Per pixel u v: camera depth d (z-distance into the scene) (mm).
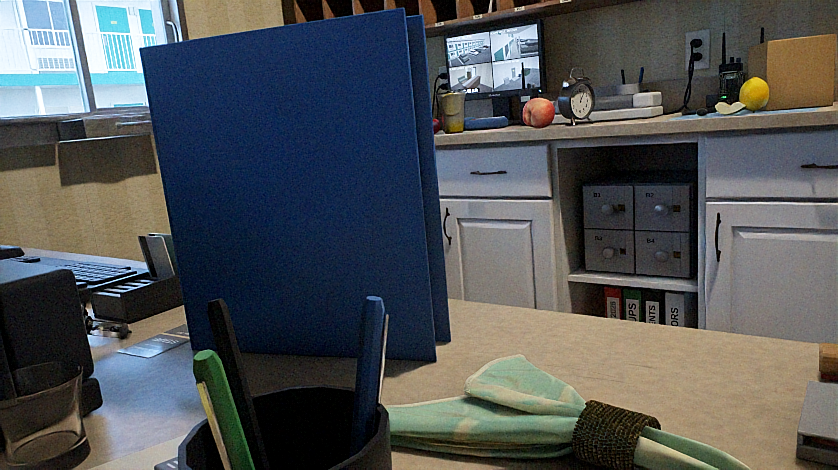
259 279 581
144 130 1918
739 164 1442
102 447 446
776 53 1434
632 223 1719
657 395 447
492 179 1832
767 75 1449
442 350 567
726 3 1793
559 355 532
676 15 1876
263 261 575
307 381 526
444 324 583
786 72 1436
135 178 2072
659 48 1924
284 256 567
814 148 1350
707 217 1508
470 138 1811
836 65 1659
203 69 550
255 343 599
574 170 1824
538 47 2016
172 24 2162
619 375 484
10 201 1774
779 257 1436
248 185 562
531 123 1736
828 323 1407
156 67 565
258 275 580
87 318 675
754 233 1458
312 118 527
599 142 1644
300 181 544
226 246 585
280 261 569
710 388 450
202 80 553
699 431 395
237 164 561
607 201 1747
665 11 1891
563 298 1805
